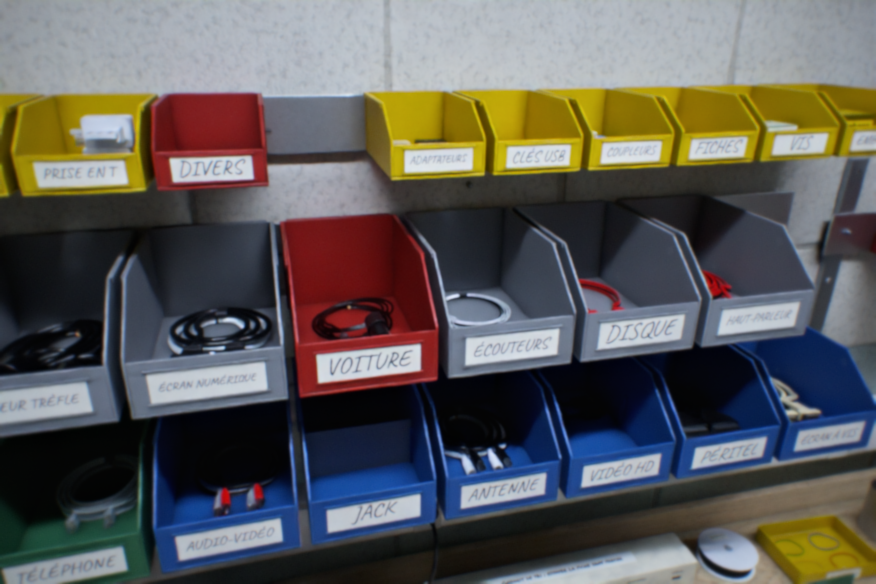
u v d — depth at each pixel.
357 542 1.084
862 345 1.225
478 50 0.832
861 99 0.895
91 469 0.847
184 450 0.903
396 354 0.680
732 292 0.938
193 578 1.025
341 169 0.845
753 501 1.276
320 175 0.840
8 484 0.725
